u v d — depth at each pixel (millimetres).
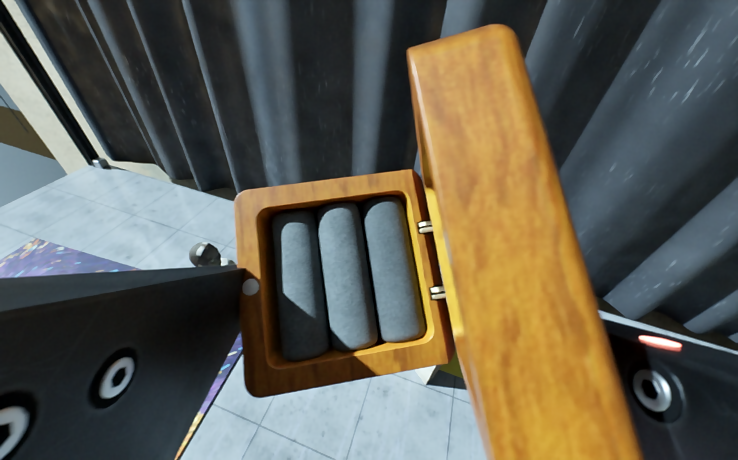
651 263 417
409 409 347
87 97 575
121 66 492
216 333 75
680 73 284
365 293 94
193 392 67
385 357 86
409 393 360
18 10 542
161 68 458
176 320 58
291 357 87
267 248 100
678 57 280
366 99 398
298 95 410
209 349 72
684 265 387
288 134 456
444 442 326
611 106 323
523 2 292
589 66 305
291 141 462
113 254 480
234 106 474
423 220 96
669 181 336
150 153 653
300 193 95
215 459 300
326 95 412
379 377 371
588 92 324
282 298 92
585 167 371
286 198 94
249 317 86
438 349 87
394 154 445
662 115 305
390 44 339
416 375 376
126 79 508
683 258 385
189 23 402
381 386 363
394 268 94
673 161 322
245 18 379
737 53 257
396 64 355
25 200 556
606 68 306
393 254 95
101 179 620
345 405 345
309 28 358
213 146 565
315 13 348
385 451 316
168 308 55
